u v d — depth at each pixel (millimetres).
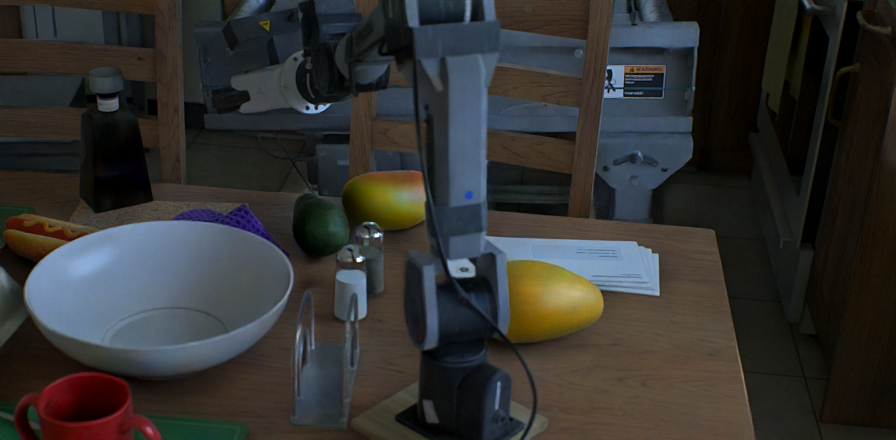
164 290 1377
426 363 1151
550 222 1622
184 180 2052
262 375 1276
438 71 1047
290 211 1619
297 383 1228
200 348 1175
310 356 1304
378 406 1217
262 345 1327
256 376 1274
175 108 1985
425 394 1166
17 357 1286
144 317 1353
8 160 3214
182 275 1388
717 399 1271
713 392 1282
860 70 2461
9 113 2016
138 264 1383
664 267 1524
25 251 1447
